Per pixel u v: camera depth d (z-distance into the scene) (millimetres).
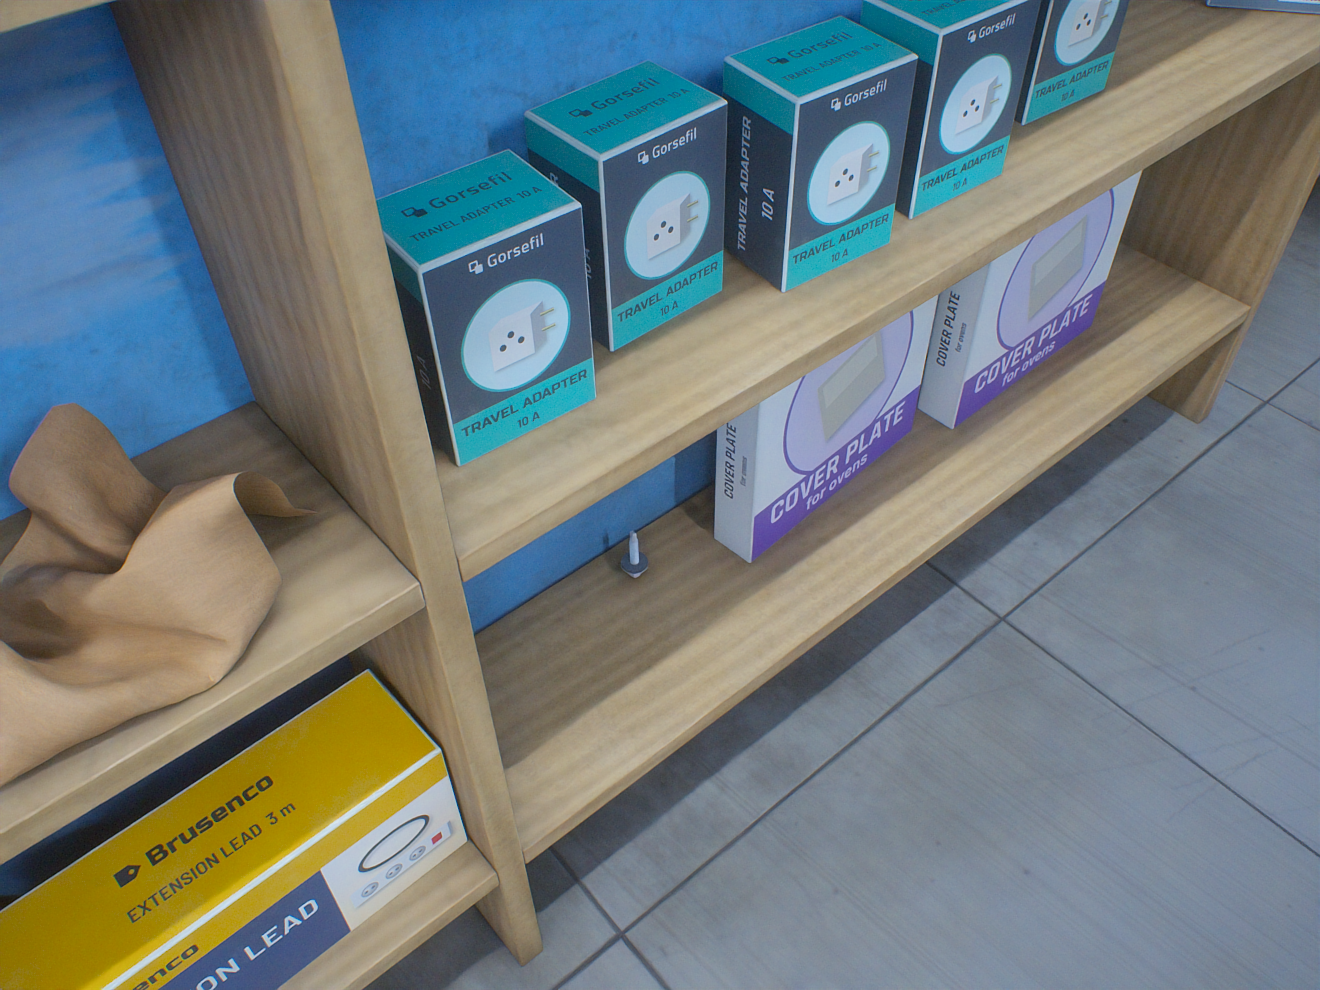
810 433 766
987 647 922
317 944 612
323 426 463
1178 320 983
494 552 484
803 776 845
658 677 740
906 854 802
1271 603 948
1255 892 780
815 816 823
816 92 521
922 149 605
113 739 415
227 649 428
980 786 837
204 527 412
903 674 906
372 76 492
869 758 855
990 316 828
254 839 559
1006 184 658
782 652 752
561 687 736
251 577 429
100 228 452
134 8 385
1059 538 1001
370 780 580
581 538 790
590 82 572
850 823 819
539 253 463
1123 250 1055
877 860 799
